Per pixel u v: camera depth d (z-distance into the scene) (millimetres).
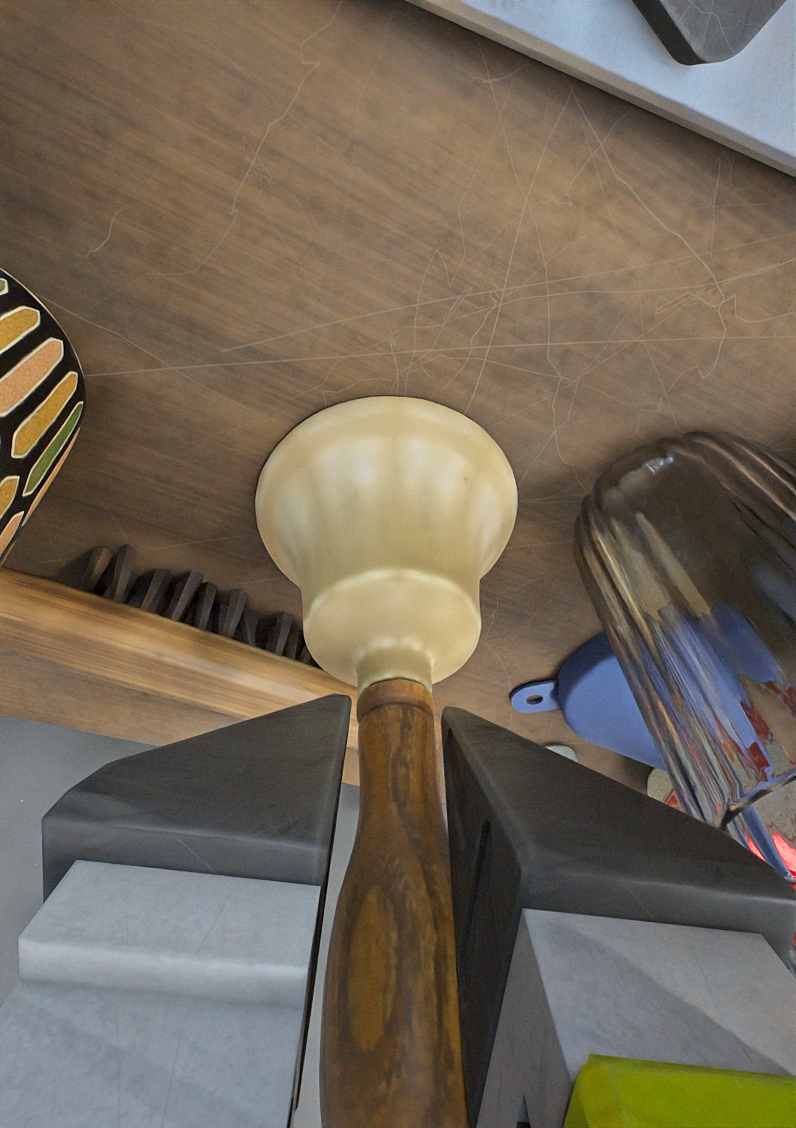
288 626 198
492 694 240
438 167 115
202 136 111
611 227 124
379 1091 64
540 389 148
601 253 127
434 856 86
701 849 56
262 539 175
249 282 129
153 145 112
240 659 173
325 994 77
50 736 281
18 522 111
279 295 131
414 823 91
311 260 126
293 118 110
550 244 125
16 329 116
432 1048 66
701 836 60
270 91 107
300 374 144
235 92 107
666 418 155
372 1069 65
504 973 53
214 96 107
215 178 116
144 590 193
